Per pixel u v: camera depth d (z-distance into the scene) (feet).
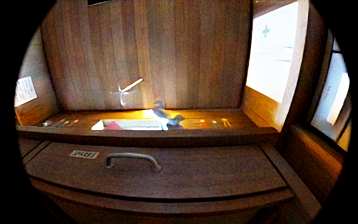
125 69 5.709
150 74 5.852
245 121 5.337
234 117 5.712
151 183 0.809
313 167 0.815
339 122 0.662
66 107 6.495
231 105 6.610
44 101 5.306
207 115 5.936
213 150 1.117
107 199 0.685
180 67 5.737
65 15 4.331
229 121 5.365
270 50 2.935
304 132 0.950
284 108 1.087
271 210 0.868
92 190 0.713
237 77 5.953
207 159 1.018
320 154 0.741
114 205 0.655
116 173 0.869
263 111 4.498
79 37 4.895
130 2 4.423
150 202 0.697
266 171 0.859
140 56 5.475
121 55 5.417
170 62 5.630
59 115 6.016
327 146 0.740
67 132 1.151
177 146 1.183
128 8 4.532
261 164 0.929
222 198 0.727
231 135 1.140
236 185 0.779
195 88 6.188
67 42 4.929
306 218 0.509
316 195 0.725
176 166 0.954
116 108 6.592
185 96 6.363
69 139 1.153
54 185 0.726
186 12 4.703
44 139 1.165
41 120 5.104
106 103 6.451
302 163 0.944
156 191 0.755
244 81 5.973
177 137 1.136
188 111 6.371
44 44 4.797
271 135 1.154
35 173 0.727
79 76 5.740
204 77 5.953
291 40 2.165
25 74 4.019
